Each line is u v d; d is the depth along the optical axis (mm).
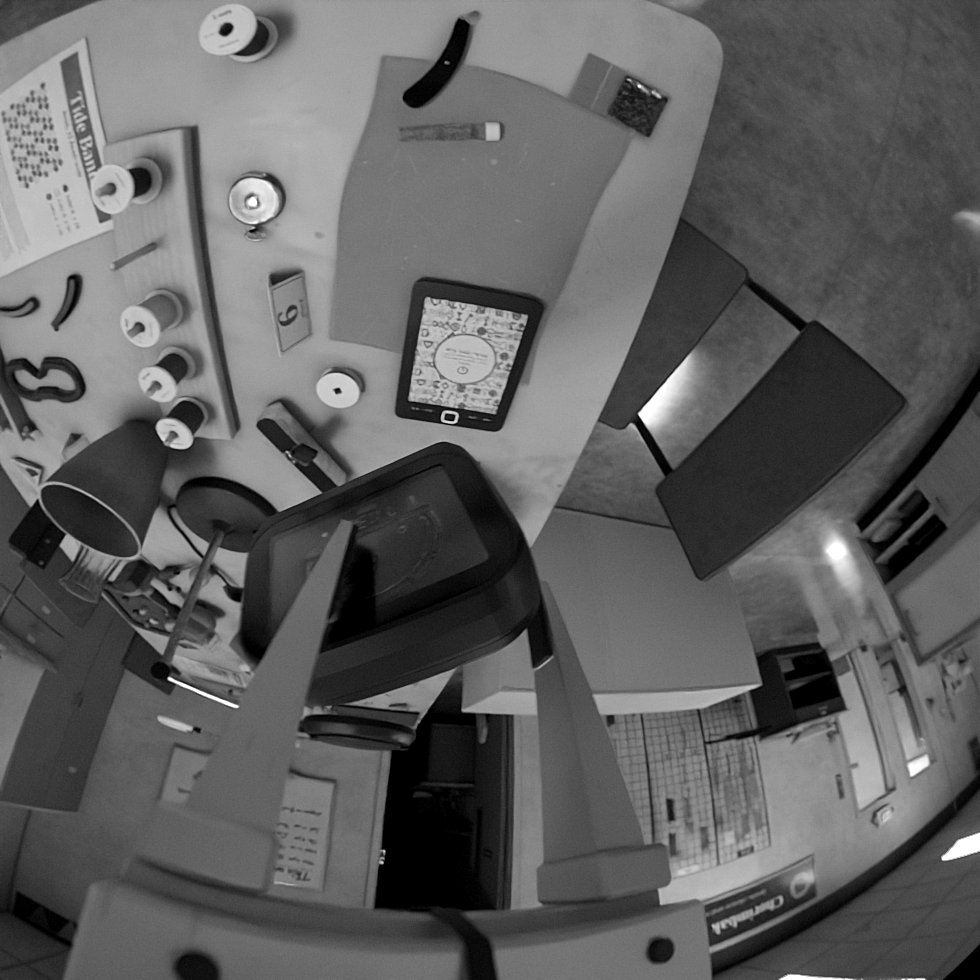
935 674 2741
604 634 1268
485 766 3069
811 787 2131
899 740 2210
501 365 404
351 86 239
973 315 705
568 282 347
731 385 1178
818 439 402
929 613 998
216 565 749
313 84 237
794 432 438
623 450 1419
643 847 59
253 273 360
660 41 180
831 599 2262
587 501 1617
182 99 236
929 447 1160
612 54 198
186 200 290
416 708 1406
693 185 780
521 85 229
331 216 320
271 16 190
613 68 207
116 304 380
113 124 242
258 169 289
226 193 303
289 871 1828
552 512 1614
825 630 2721
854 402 355
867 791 2121
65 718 1875
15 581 1559
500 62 218
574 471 1508
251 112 251
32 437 542
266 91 239
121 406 485
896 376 1003
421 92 235
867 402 337
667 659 1232
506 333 378
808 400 421
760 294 554
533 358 404
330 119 259
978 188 391
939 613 940
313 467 488
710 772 2445
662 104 217
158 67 210
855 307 883
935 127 356
